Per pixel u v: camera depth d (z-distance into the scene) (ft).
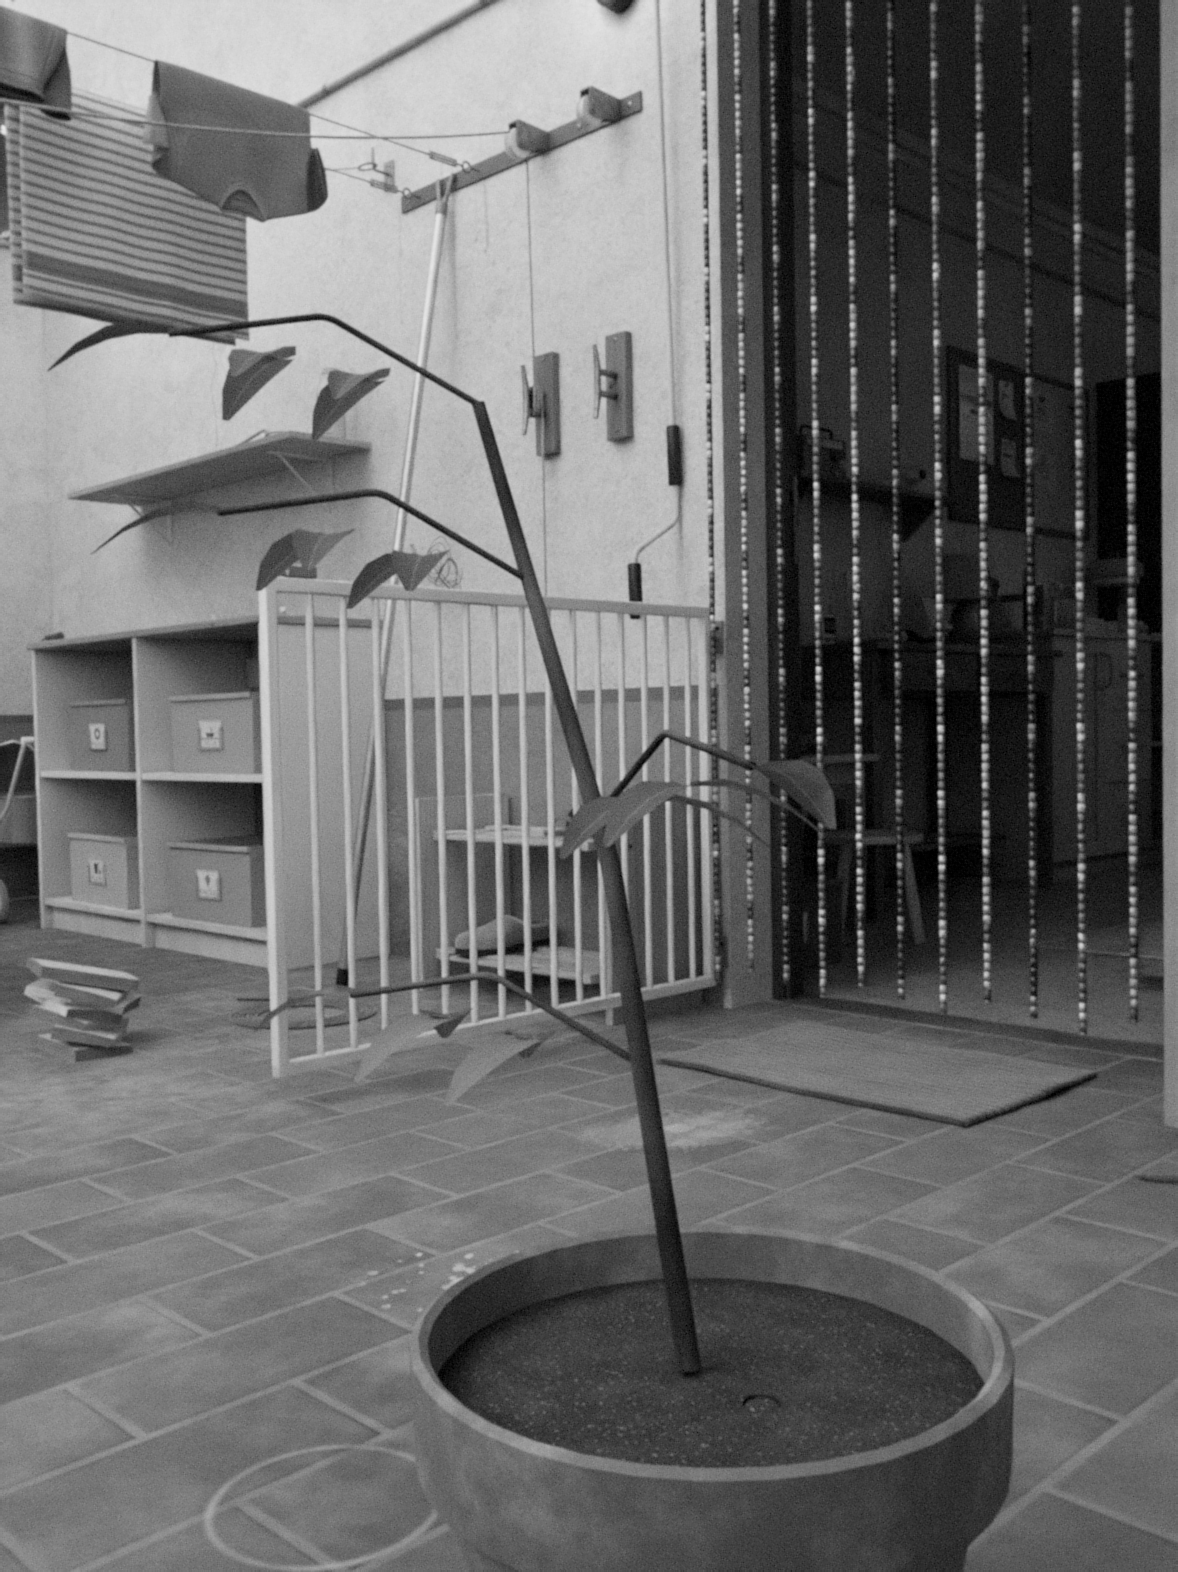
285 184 9.665
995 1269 4.916
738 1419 2.281
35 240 9.168
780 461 8.902
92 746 13.510
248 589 13.479
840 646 13.835
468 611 7.955
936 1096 7.119
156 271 9.770
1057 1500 3.453
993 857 16.993
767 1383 2.405
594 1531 1.972
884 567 16.420
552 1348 2.558
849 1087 7.286
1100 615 20.144
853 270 8.467
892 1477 1.980
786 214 9.677
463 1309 2.603
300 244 12.662
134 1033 9.106
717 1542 1.934
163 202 9.801
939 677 8.167
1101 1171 5.960
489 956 10.057
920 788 17.080
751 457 9.609
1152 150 17.095
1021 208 18.430
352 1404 4.016
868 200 16.167
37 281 9.179
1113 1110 6.885
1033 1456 3.662
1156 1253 5.035
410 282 11.605
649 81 9.720
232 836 13.374
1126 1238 5.186
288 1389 4.115
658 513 9.821
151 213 9.747
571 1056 8.236
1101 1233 5.241
